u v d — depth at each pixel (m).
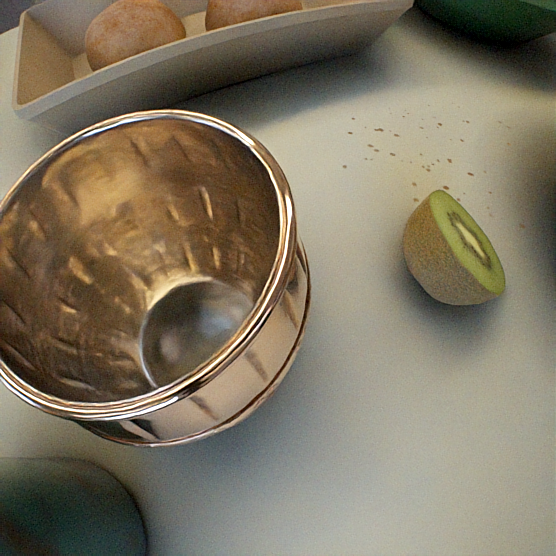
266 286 0.068
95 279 0.138
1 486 0.074
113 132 0.091
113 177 0.113
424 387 0.157
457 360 0.161
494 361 0.161
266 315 0.066
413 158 0.212
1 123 0.242
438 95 0.241
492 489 0.137
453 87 0.246
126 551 0.109
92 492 0.112
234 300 0.173
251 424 0.152
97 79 0.167
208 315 0.169
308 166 0.208
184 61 0.190
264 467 0.145
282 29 0.196
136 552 0.116
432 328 0.168
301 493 0.140
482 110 0.236
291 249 0.071
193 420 0.075
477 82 0.252
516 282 0.177
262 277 0.158
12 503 0.071
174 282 0.174
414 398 0.155
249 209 0.131
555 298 0.173
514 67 0.268
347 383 0.158
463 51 0.273
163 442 0.085
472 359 0.161
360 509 0.137
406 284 0.177
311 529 0.134
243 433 0.150
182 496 0.139
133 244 0.147
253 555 0.129
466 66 0.262
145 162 0.112
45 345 0.104
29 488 0.083
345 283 0.178
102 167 0.104
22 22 0.211
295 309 0.085
